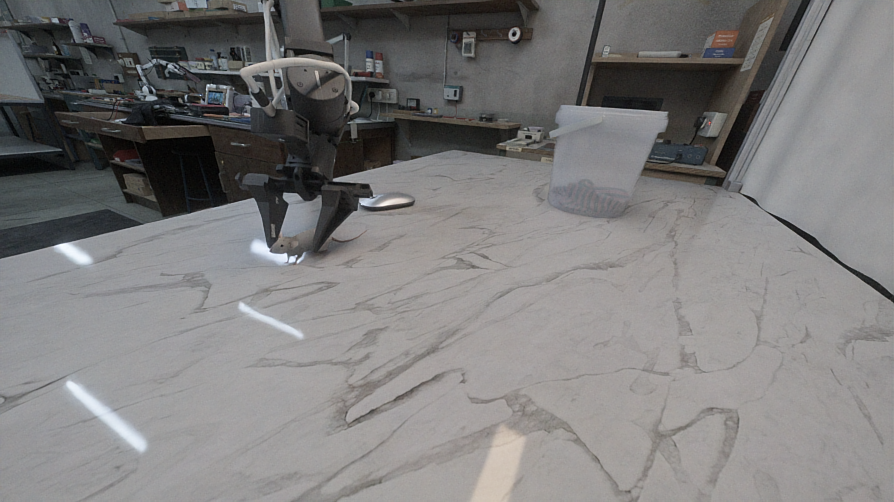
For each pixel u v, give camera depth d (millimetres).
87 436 186
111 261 363
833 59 667
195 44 2837
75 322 271
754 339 304
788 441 210
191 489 165
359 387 228
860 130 545
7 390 210
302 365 243
